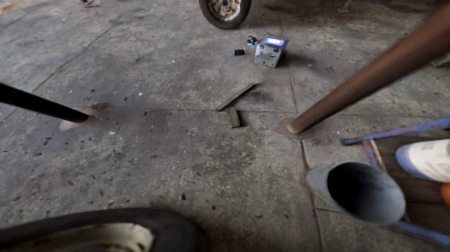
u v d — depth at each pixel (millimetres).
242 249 675
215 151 921
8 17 1950
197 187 816
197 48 1489
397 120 1004
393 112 1038
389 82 398
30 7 2096
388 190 579
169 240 433
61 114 912
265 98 1131
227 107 1096
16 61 1450
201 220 736
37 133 1020
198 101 1132
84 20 1855
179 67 1344
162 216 612
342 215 733
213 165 876
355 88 463
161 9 1962
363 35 1536
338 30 1597
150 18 1840
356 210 600
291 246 676
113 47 1534
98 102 1151
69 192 818
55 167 893
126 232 539
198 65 1352
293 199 774
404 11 1773
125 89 1217
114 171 872
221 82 1232
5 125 1060
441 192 603
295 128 901
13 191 828
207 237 503
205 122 1033
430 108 1048
